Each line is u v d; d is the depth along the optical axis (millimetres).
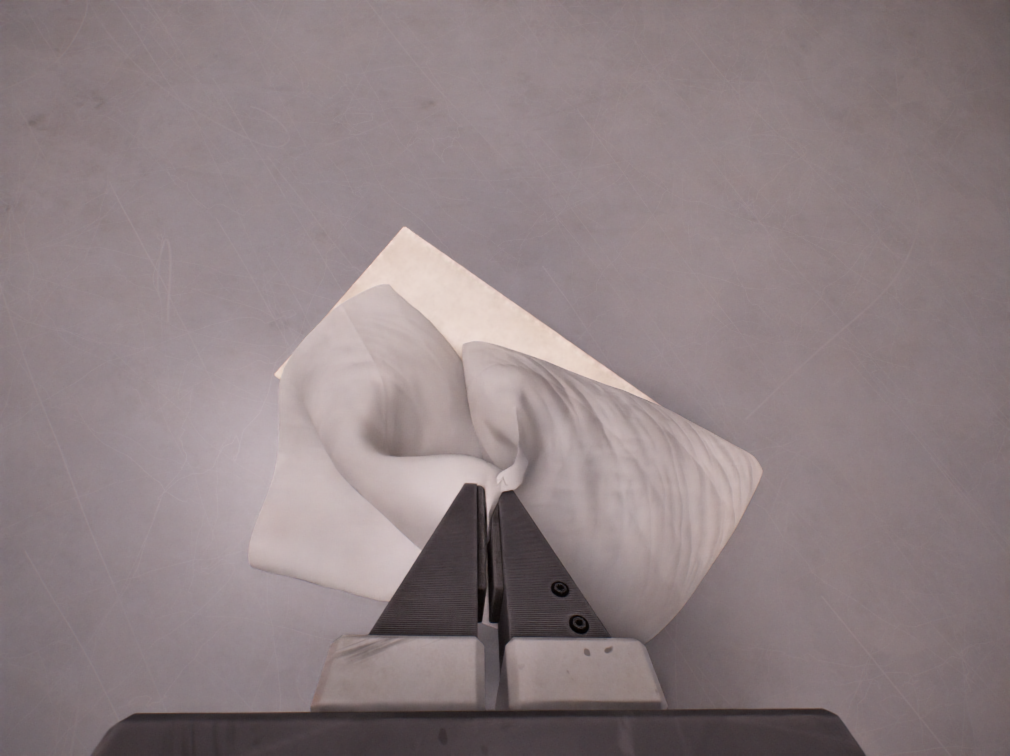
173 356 226
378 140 274
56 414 214
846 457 239
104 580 196
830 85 317
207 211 251
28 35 275
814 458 238
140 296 234
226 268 242
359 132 274
